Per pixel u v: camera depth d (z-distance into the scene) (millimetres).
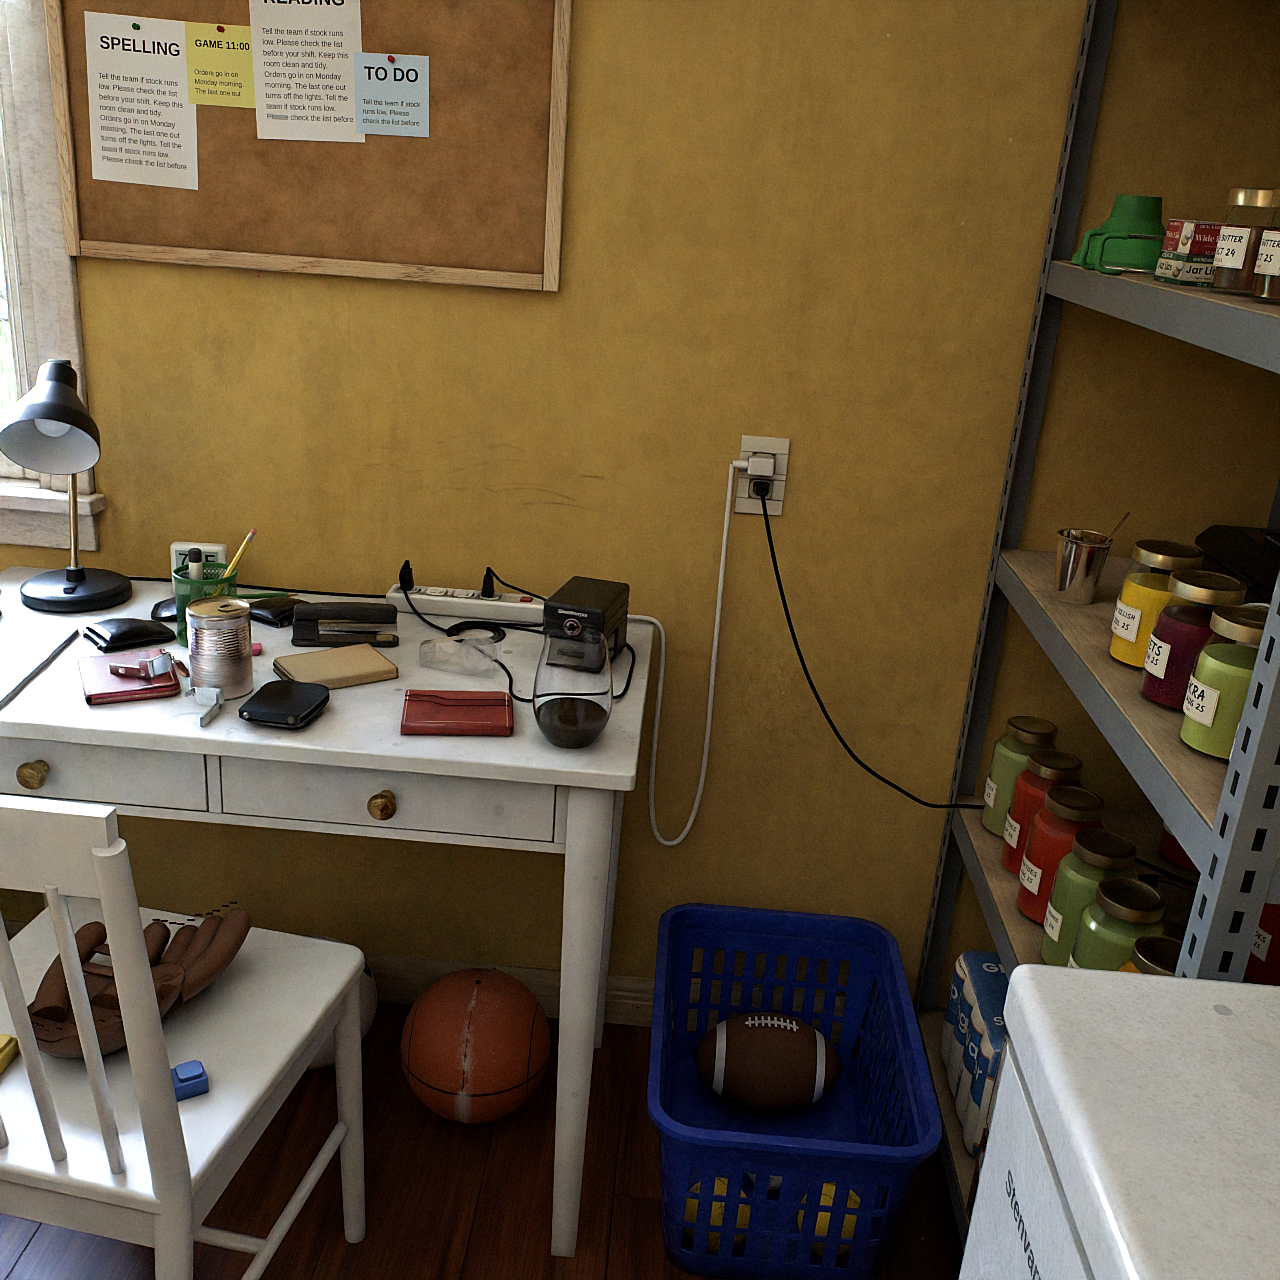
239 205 1752
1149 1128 785
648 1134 1945
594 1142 1921
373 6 1655
